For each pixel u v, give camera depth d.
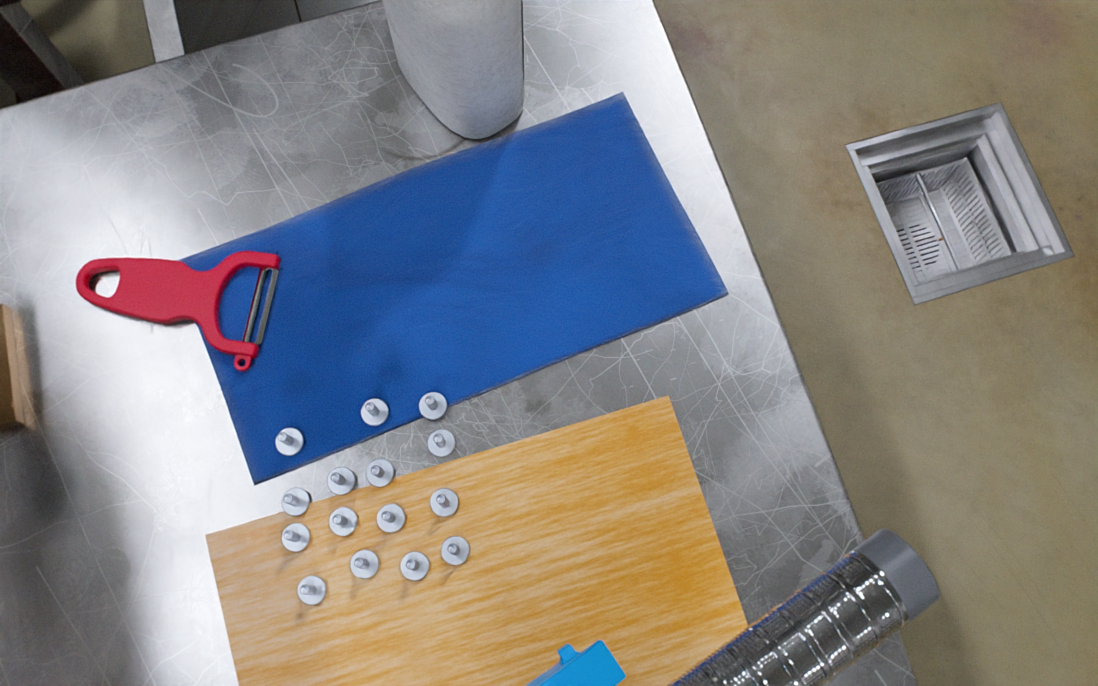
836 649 0.354
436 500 0.558
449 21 0.515
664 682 0.550
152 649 0.557
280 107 0.648
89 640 0.558
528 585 0.564
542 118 0.644
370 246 0.618
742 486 0.579
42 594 0.565
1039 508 1.424
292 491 0.576
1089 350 1.487
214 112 0.647
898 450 1.449
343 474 0.579
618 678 0.415
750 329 0.605
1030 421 1.458
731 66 1.620
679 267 0.613
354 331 0.604
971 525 1.418
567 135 0.637
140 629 0.560
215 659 0.555
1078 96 1.604
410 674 0.552
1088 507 1.423
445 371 0.597
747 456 0.584
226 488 0.581
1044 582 1.395
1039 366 1.481
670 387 0.596
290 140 0.641
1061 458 1.443
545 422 0.590
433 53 0.557
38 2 1.667
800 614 0.360
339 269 0.614
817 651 0.352
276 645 0.556
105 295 0.614
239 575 0.567
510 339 0.602
